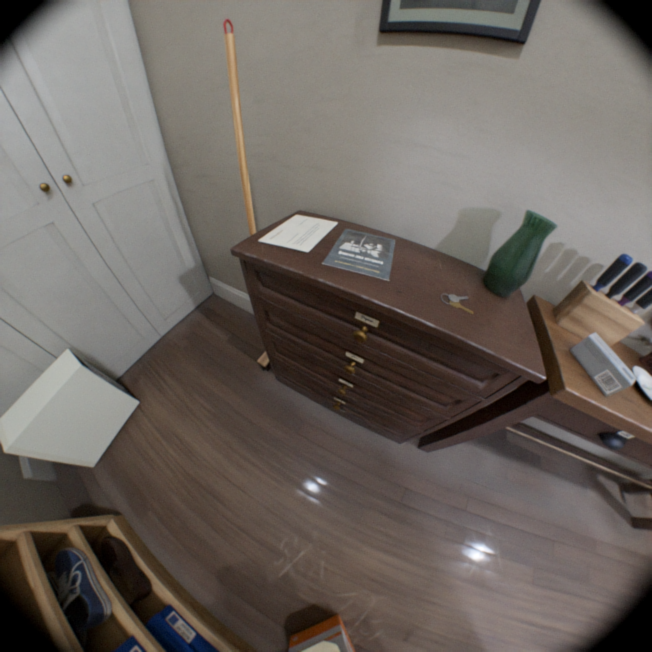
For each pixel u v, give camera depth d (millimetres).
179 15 292
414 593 444
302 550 566
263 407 978
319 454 843
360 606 425
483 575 451
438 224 497
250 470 770
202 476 721
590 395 232
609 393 219
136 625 210
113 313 842
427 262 476
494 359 304
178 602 338
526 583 393
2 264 347
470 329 332
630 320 238
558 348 308
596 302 274
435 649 299
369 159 467
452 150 357
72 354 588
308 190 618
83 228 600
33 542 200
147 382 986
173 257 1075
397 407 628
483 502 658
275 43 317
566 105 181
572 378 259
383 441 889
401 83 304
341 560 544
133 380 979
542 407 336
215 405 957
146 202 786
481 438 871
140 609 293
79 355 711
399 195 499
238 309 1419
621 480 563
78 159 445
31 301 467
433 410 534
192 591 408
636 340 308
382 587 469
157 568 418
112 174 584
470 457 810
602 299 263
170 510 597
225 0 250
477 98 258
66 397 510
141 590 315
